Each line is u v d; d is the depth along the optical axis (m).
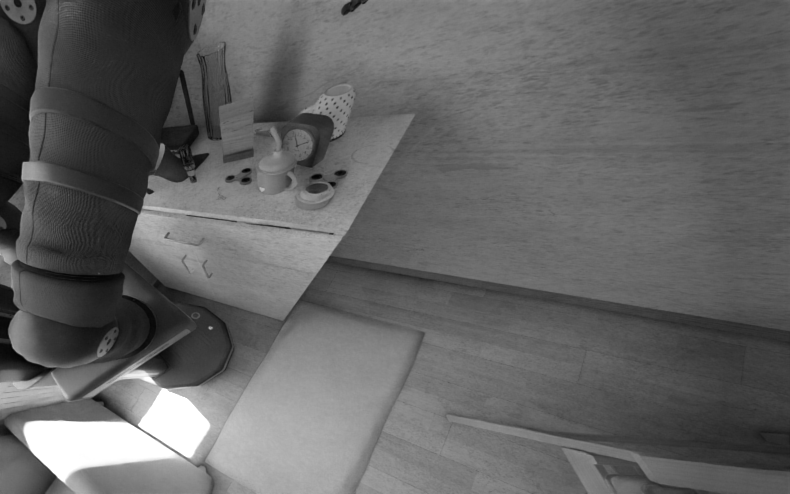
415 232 0.943
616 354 0.880
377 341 1.122
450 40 0.468
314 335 1.216
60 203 0.161
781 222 0.531
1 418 0.904
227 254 0.716
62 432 0.916
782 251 0.577
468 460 0.880
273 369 1.206
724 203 0.537
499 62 0.470
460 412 0.940
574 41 0.418
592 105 0.477
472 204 0.754
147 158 0.175
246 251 0.650
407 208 0.855
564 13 0.397
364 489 0.930
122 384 1.427
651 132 0.481
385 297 1.195
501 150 0.599
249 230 0.546
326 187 0.462
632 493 0.520
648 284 0.782
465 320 1.059
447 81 0.521
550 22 0.409
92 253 0.182
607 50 0.414
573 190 0.620
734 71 0.389
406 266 1.157
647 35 0.388
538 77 0.469
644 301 0.847
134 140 0.156
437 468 0.895
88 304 0.204
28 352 0.221
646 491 0.508
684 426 0.770
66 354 0.223
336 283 1.298
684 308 0.814
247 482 1.046
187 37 0.155
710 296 0.743
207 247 0.723
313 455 1.016
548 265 0.856
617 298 0.877
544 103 0.498
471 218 0.799
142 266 1.393
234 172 0.602
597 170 0.566
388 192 0.824
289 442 1.060
